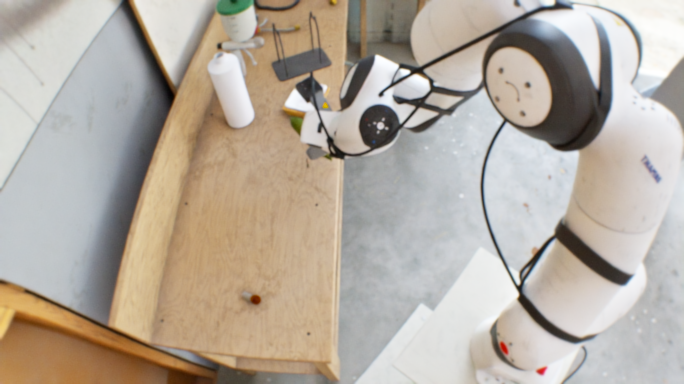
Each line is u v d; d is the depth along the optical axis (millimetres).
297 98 1115
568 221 373
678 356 1438
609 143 284
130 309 699
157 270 834
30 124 548
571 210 364
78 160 703
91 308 725
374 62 627
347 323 1648
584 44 261
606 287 349
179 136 960
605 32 271
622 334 1521
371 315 1665
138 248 753
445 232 1869
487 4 336
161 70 1069
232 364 1241
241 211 952
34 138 561
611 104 258
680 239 1769
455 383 707
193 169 1026
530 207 1928
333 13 1409
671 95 1231
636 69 315
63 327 646
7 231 503
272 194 976
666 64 2663
